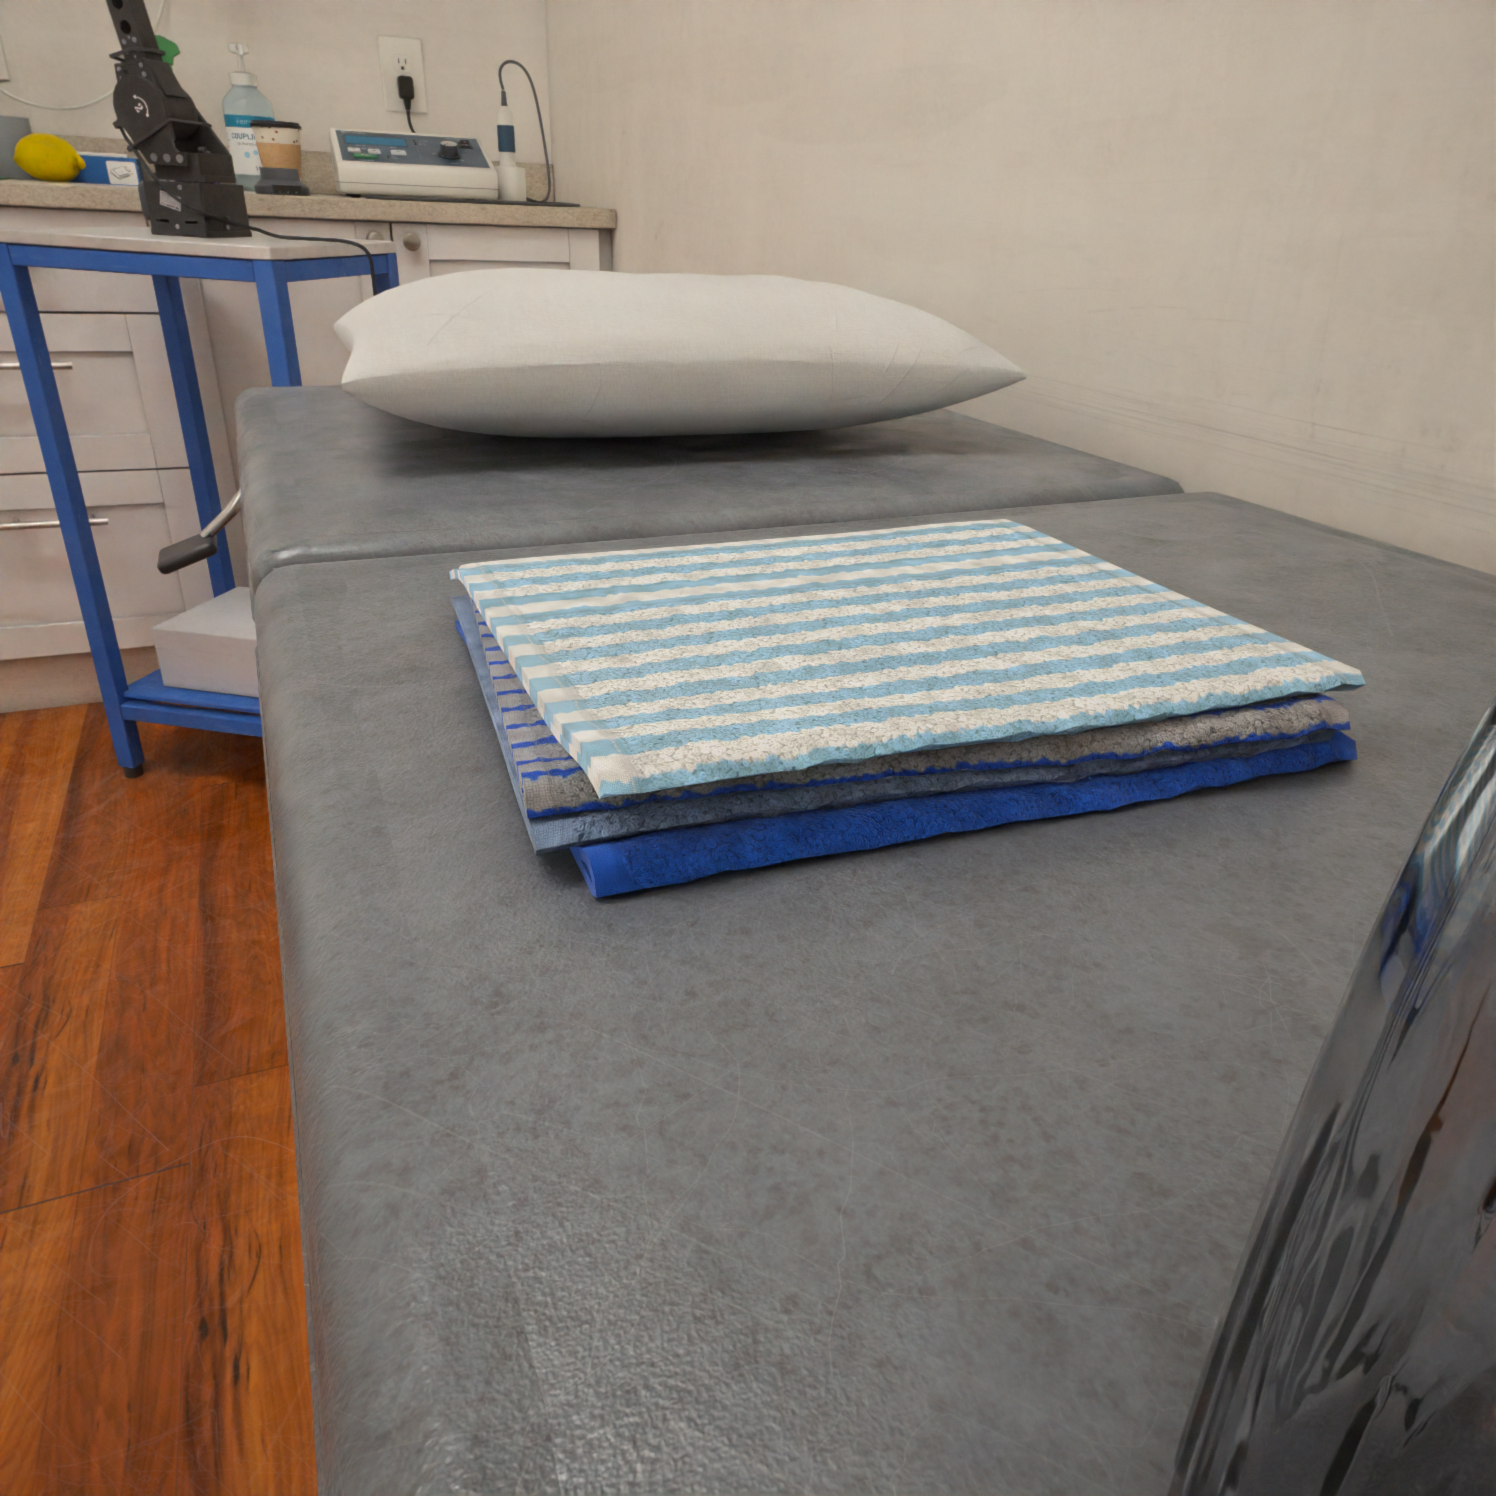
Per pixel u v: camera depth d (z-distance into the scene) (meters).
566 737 0.330
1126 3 0.882
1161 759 0.372
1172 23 0.844
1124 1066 0.256
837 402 0.847
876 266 1.268
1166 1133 0.239
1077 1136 0.237
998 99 1.036
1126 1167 0.230
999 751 0.352
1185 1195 0.224
